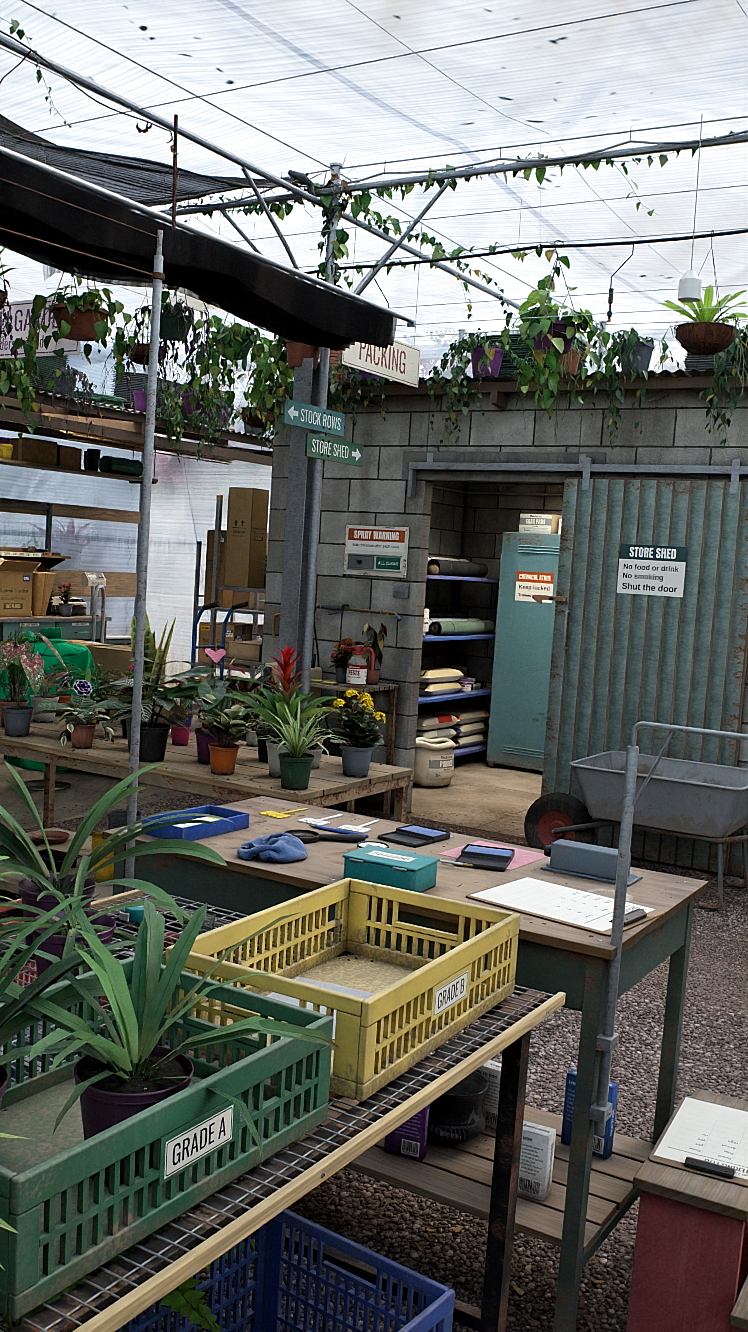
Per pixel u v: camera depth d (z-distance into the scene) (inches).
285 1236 85.22
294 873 93.58
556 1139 99.70
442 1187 90.72
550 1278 96.81
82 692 177.35
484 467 261.02
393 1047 61.39
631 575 244.36
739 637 233.12
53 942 68.09
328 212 230.32
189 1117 47.29
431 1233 102.52
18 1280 39.92
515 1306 92.78
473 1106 96.51
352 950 81.24
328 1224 103.15
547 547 341.56
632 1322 85.08
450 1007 67.10
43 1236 40.87
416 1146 94.60
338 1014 59.19
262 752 168.69
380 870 90.06
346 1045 59.03
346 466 282.63
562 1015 156.62
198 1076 60.36
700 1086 136.31
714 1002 164.54
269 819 112.50
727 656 234.84
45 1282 41.05
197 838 102.53
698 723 238.16
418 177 216.83
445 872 96.81
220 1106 49.07
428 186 219.61
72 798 272.95
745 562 231.90
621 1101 131.55
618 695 246.91
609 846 249.47
